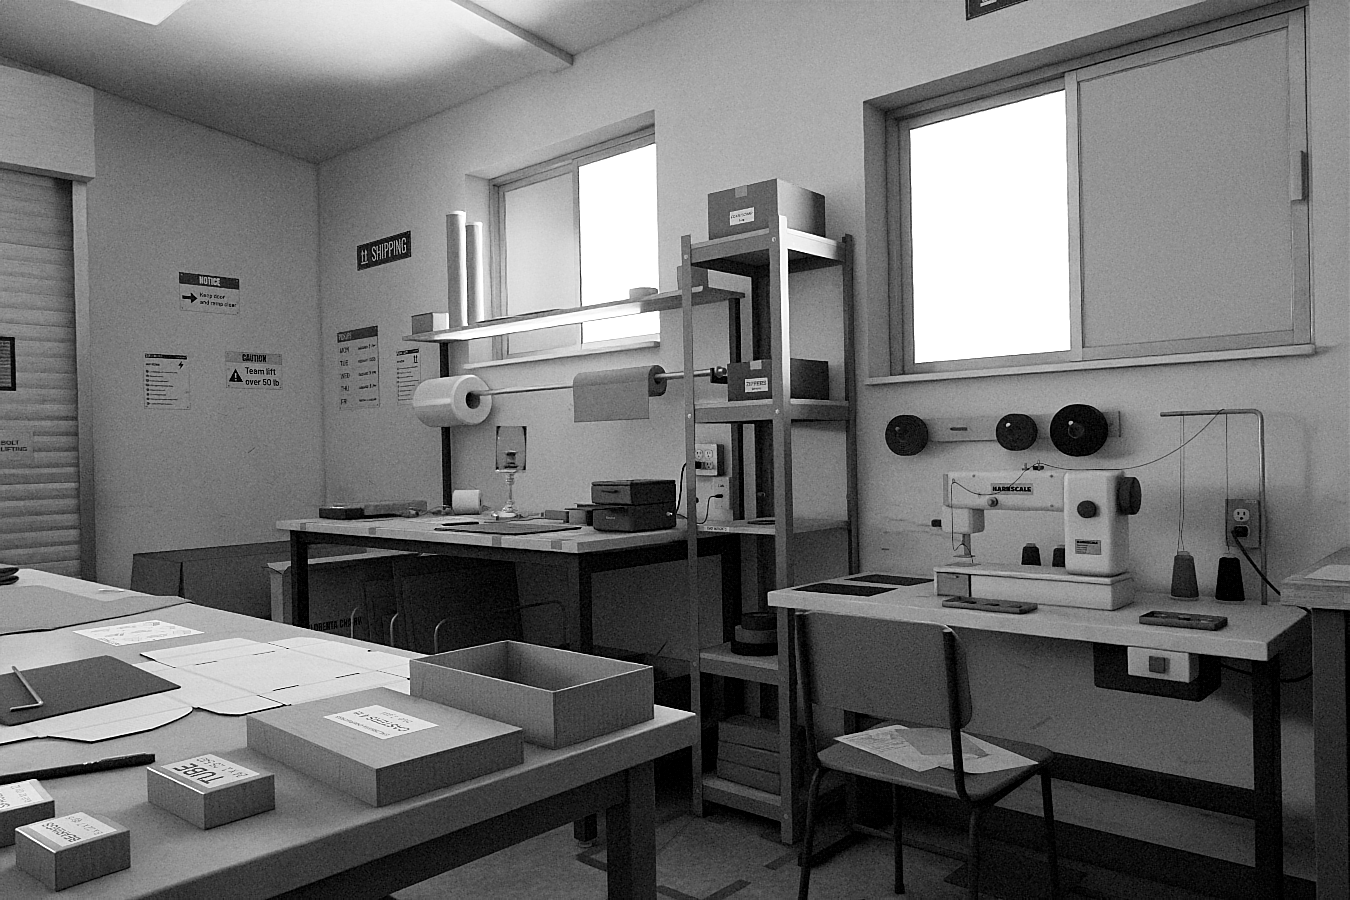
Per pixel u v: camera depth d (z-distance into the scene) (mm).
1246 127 2521
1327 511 2296
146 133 4770
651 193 3930
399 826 821
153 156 4792
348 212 5213
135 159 4731
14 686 1209
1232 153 2543
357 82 4375
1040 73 2863
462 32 3875
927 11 2953
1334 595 1695
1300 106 2434
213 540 4983
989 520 2852
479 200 4580
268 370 5205
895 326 3196
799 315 3286
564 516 3509
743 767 3013
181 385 4875
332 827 786
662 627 3734
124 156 4695
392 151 4919
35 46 4215
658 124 3700
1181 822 2521
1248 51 2515
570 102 4027
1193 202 2607
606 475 3925
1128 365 2559
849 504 3149
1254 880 2410
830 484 3216
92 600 2075
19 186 4356
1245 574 2412
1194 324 2611
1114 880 2577
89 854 695
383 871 848
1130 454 2587
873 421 3104
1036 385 2752
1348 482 2267
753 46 3394
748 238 2914
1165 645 2018
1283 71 2464
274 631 1682
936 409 2958
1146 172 2684
